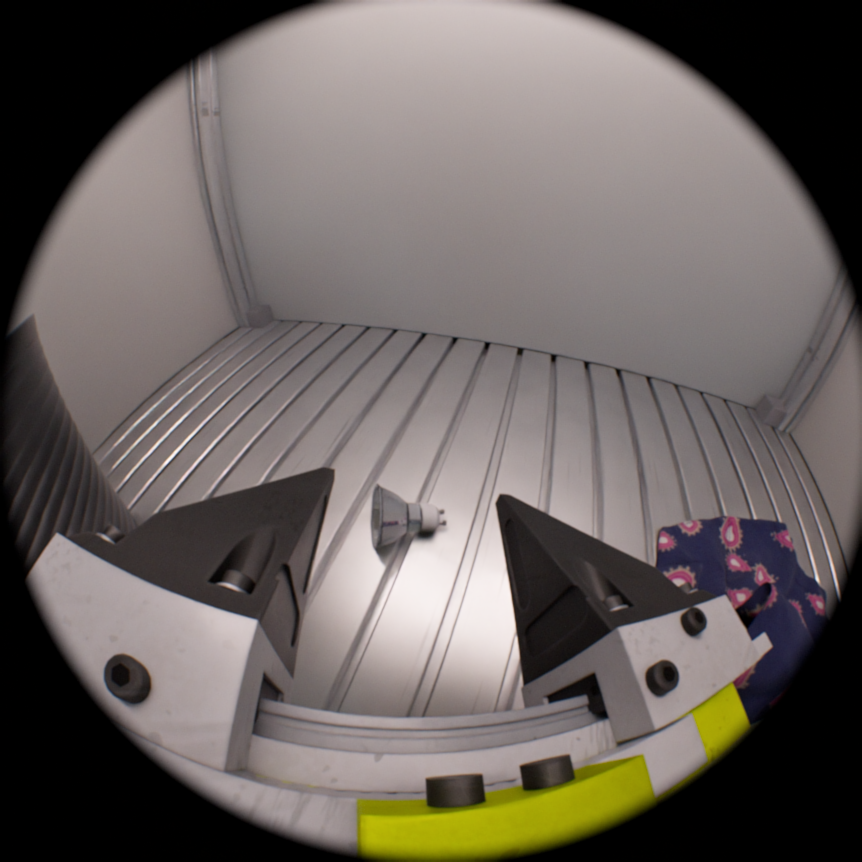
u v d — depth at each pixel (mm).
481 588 200
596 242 307
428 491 278
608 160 234
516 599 77
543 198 294
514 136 251
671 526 221
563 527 84
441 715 136
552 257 340
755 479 247
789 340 252
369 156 309
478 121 248
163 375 404
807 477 233
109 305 272
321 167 330
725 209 205
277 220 405
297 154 319
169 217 315
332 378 392
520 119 234
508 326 427
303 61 207
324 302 496
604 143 222
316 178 343
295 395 370
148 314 346
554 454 291
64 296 194
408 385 376
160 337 381
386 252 404
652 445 296
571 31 130
